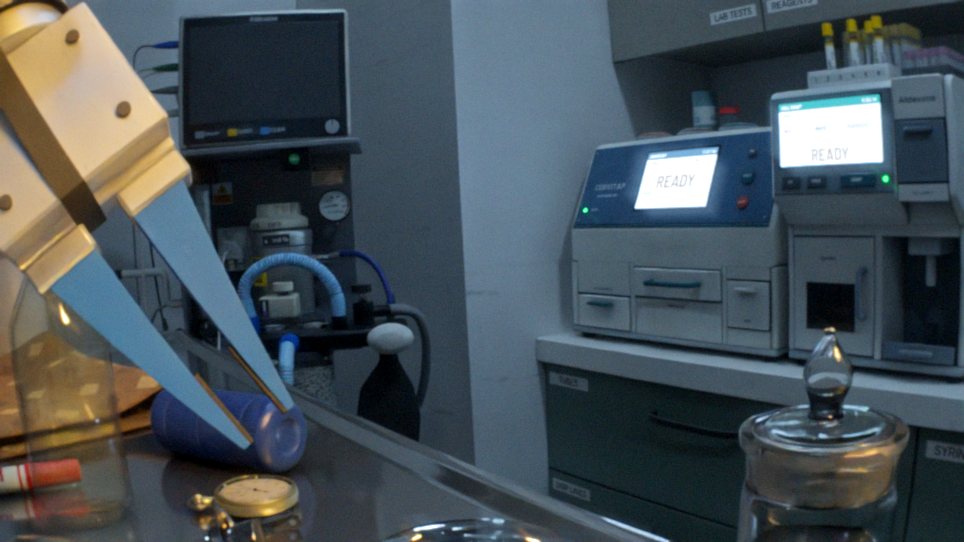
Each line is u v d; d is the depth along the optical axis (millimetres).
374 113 1609
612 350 1305
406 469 505
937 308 939
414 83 1465
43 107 237
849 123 915
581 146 1534
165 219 261
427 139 1442
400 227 1554
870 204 910
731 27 1314
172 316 1790
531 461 1484
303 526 407
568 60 1509
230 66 1223
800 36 1378
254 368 262
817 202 976
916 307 969
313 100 1274
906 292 982
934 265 899
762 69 1655
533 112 1458
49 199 231
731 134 1206
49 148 232
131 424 603
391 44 1528
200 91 1209
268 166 1373
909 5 1005
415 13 1442
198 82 1207
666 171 1292
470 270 1383
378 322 1195
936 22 1160
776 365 1081
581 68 1530
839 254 985
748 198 1129
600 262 1389
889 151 867
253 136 1246
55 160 233
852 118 910
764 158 1128
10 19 231
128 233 1715
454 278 1405
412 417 1193
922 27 1211
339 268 1404
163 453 541
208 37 1206
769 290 1090
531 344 1473
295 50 1258
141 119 249
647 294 1294
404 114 1505
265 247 1263
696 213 1206
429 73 1417
